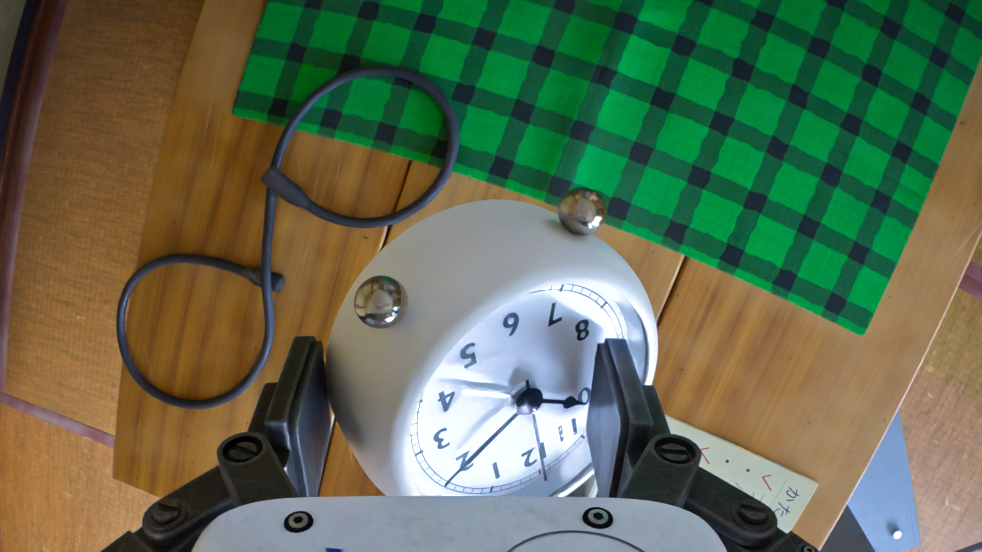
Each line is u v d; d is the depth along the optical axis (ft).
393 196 1.575
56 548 4.956
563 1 1.339
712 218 1.554
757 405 1.758
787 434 1.787
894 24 1.279
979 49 1.272
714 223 1.559
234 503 0.476
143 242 1.635
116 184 3.668
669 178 1.520
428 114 1.478
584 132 1.474
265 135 1.508
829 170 1.473
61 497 4.733
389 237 1.623
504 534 0.419
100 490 4.680
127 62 3.297
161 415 1.863
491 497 0.449
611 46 1.373
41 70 3.264
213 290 1.694
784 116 1.425
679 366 1.728
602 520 0.434
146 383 1.800
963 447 4.141
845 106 1.396
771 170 1.489
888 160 1.443
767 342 1.683
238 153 1.528
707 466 1.828
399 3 1.351
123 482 1.971
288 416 0.520
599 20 1.352
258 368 1.763
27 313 4.064
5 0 2.726
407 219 1.601
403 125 1.492
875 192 1.484
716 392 1.751
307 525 0.413
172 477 1.952
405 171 1.551
